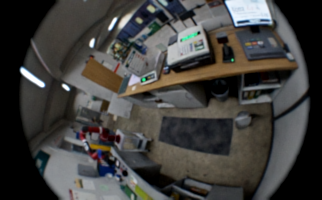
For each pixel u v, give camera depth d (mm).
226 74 477
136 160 1370
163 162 1477
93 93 2122
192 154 1217
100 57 2263
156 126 1975
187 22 2974
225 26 564
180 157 1320
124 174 885
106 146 2619
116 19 3989
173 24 3874
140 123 2417
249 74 631
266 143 517
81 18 891
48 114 909
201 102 1196
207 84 1512
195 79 628
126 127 2888
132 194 684
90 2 657
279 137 291
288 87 209
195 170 1052
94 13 1255
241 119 636
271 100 584
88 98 4087
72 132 2078
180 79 726
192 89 989
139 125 2415
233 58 438
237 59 434
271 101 593
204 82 1377
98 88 2247
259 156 517
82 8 608
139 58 1162
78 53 1654
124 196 686
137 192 669
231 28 510
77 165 808
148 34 5373
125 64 1003
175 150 1441
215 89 1177
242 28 421
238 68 418
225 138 992
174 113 1785
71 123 2900
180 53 625
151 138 1934
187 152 1286
